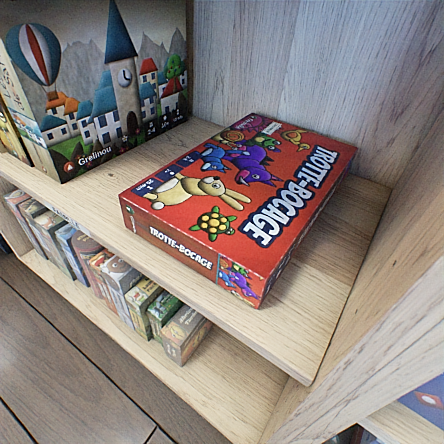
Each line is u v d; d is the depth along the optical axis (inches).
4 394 23.79
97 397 23.94
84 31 14.26
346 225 15.93
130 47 16.70
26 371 25.06
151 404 23.81
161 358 23.57
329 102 18.13
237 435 20.18
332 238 15.12
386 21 14.53
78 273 26.70
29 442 21.72
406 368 6.29
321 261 13.93
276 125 19.25
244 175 14.74
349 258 14.18
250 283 10.80
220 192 13.59
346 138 18.75
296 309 11.95
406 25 14.20
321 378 9.01
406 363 6.20
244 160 15.79
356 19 15.14
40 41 12.94
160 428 22.78
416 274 5.18
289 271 13.37
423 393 8.77
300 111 19.51
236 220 12.26
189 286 12.44
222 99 22.54
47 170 16.92
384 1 14.18
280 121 20.76
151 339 24.65
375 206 17.33
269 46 18.34
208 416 20.87
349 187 18.61
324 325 11.51
